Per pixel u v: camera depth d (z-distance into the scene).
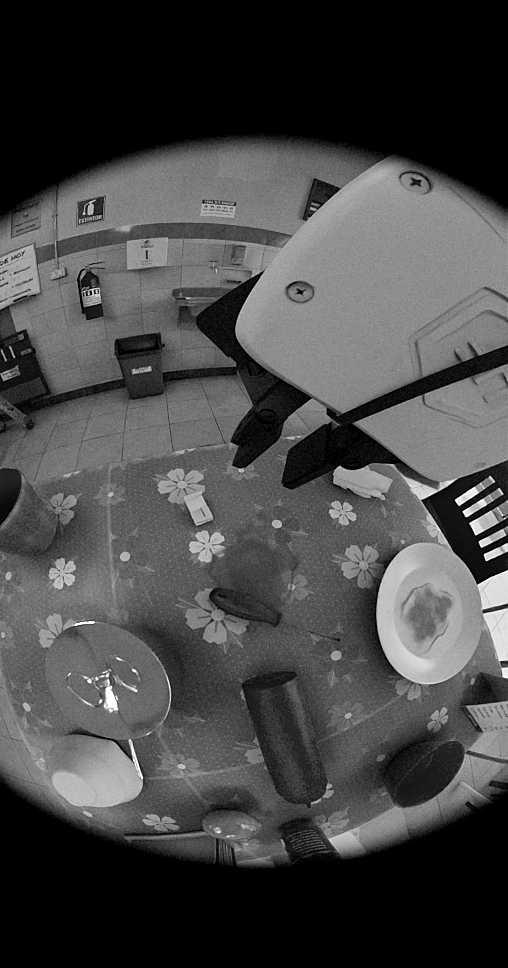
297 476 0.121
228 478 0.322
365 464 0.099
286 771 0.088
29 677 0.118
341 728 0.147
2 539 0.140
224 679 0.176
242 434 0.106
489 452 0.051
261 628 0.214
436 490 1.500
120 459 1.235
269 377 0.071
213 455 0.344
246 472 0.333
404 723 0.144
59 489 0.268
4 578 0.176
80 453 1.220
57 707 0.109
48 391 1.320
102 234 0.464
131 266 0.753
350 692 0.175
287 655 0.199
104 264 0.697
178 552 0.250
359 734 0.140
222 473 0.326
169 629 0.199
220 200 0.470
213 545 0.262
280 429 0.096
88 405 1.528
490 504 0.534
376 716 0.155
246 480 0.324
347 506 0.324
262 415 0.086
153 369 1.441
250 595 0.234
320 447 0.110
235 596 0.208
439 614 0.231
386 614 0.223
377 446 0.085
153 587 0.222
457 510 0.651
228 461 0.341
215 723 0.144
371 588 0.254
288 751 0.102
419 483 1.505
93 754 0.074
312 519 0.302
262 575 0.249
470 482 0.592
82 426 1.369
